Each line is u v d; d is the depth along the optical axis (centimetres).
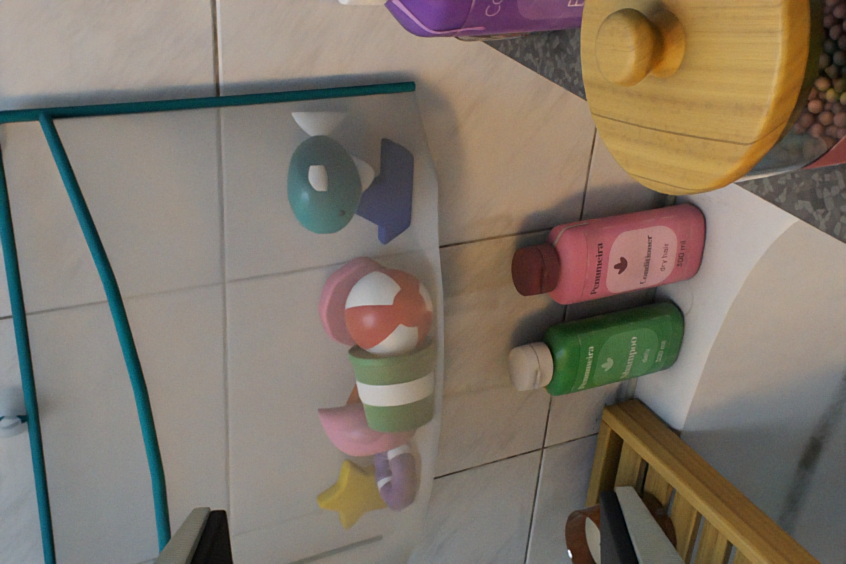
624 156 41.1
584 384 92.7
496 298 90.3
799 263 87.7
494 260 88.0
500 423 98.3
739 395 99.0
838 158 39.2
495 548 107.1
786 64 33.4
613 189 90.6
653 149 39.3
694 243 90.4
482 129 80.9
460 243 85.5
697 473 93.7
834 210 48.0
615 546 11.7
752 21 34.0
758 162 36.1
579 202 89.4
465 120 79.7
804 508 113.8
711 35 35.6
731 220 87.8
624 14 36.2
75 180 60.8
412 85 74.2
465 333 90.5
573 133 85.4
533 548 110.1
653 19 37.4
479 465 100.0
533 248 84.4
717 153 36.4
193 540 12.1
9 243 66.1
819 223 48.9
